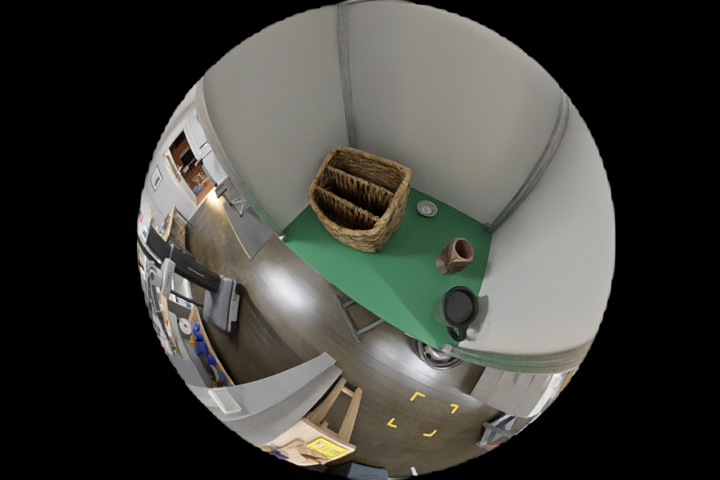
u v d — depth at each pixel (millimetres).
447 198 674
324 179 582
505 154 357
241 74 114
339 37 205
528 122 213
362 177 576
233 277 1263
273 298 1188
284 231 629
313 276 1314
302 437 174
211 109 121
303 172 577
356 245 549
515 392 326
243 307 1106
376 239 482
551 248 193
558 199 189
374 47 251
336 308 1173
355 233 470
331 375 735
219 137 206
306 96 361
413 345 1002
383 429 585
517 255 337
